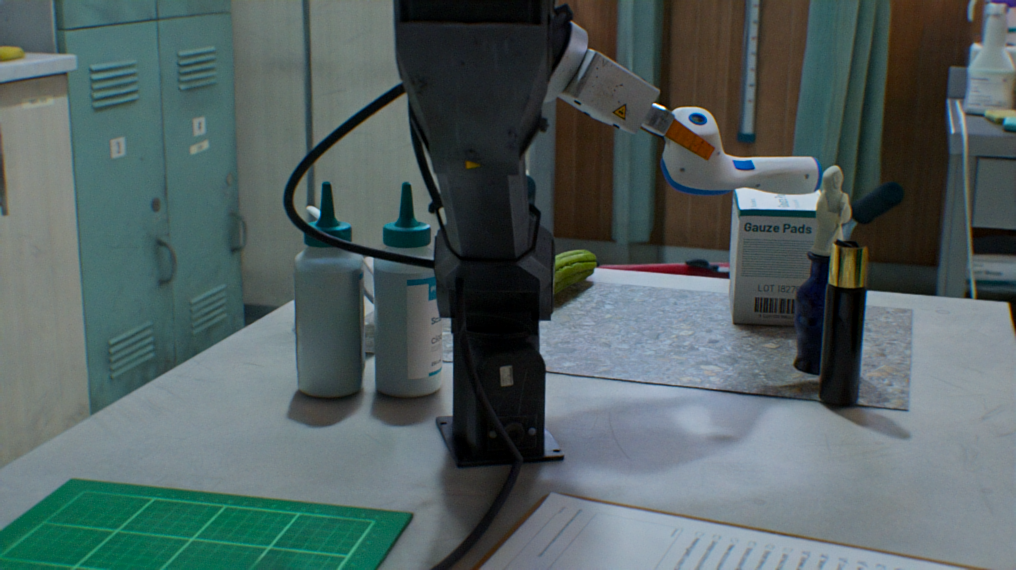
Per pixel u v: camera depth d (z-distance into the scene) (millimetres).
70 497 876
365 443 984
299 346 1075
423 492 899
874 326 1288
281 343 1218
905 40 4146
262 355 1183
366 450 971
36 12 2654
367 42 3254
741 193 1333
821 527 854
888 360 1186
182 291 3174
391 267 1073
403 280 1052
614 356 1187
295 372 1139
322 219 1058
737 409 1064
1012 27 3723
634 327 1275
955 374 1155
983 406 1078
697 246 4490
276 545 812
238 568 782
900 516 872
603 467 945
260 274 3492
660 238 4521
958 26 4093
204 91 3196
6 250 2492
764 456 969
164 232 3074
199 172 3205
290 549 807
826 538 839
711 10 4293
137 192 2954
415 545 822
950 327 1294
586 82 1014
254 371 1140
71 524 837
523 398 939
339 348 1064
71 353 2716
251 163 3423
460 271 908
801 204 1279
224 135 3305
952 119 2309
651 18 4026
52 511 855
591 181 4542
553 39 1020
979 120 2301
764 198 1308
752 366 1165
